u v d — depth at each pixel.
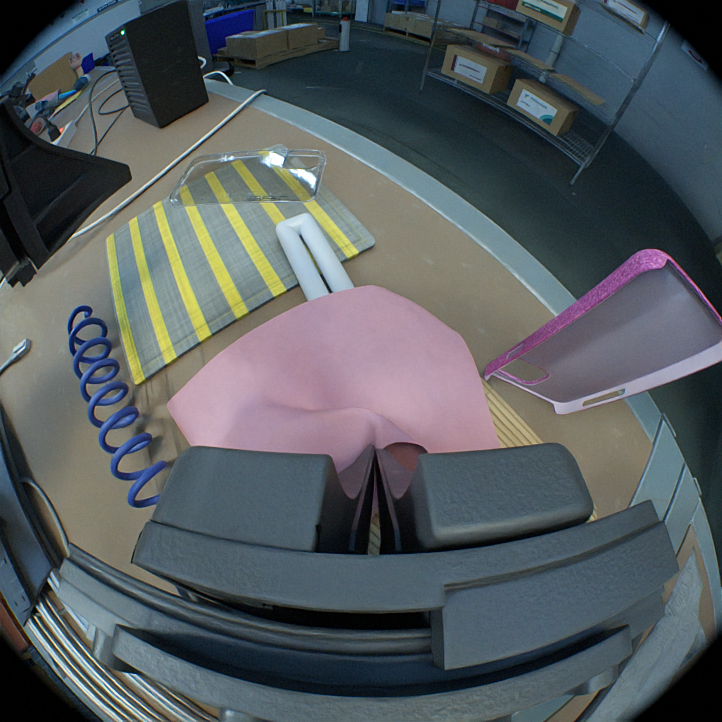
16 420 0.156
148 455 0.167
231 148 0.266
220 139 0.273
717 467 1.016
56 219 0.093
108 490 0.155
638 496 0.173
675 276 0.061
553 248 1.399
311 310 0.185
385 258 0.224
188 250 0.214
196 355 0.192
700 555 0.137
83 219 0.108
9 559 0.079
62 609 0.099
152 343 0.188
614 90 1.952
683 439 1.087
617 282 0.076
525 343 0.142
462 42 2.865
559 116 1.333
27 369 0.174
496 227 0.246
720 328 0.057
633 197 1.811
